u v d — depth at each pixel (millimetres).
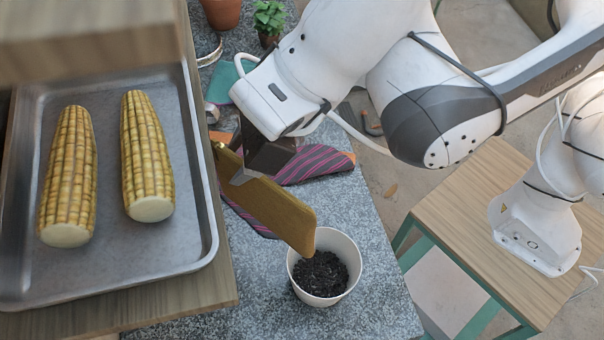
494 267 943
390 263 804
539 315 888
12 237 373
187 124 473
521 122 2186
